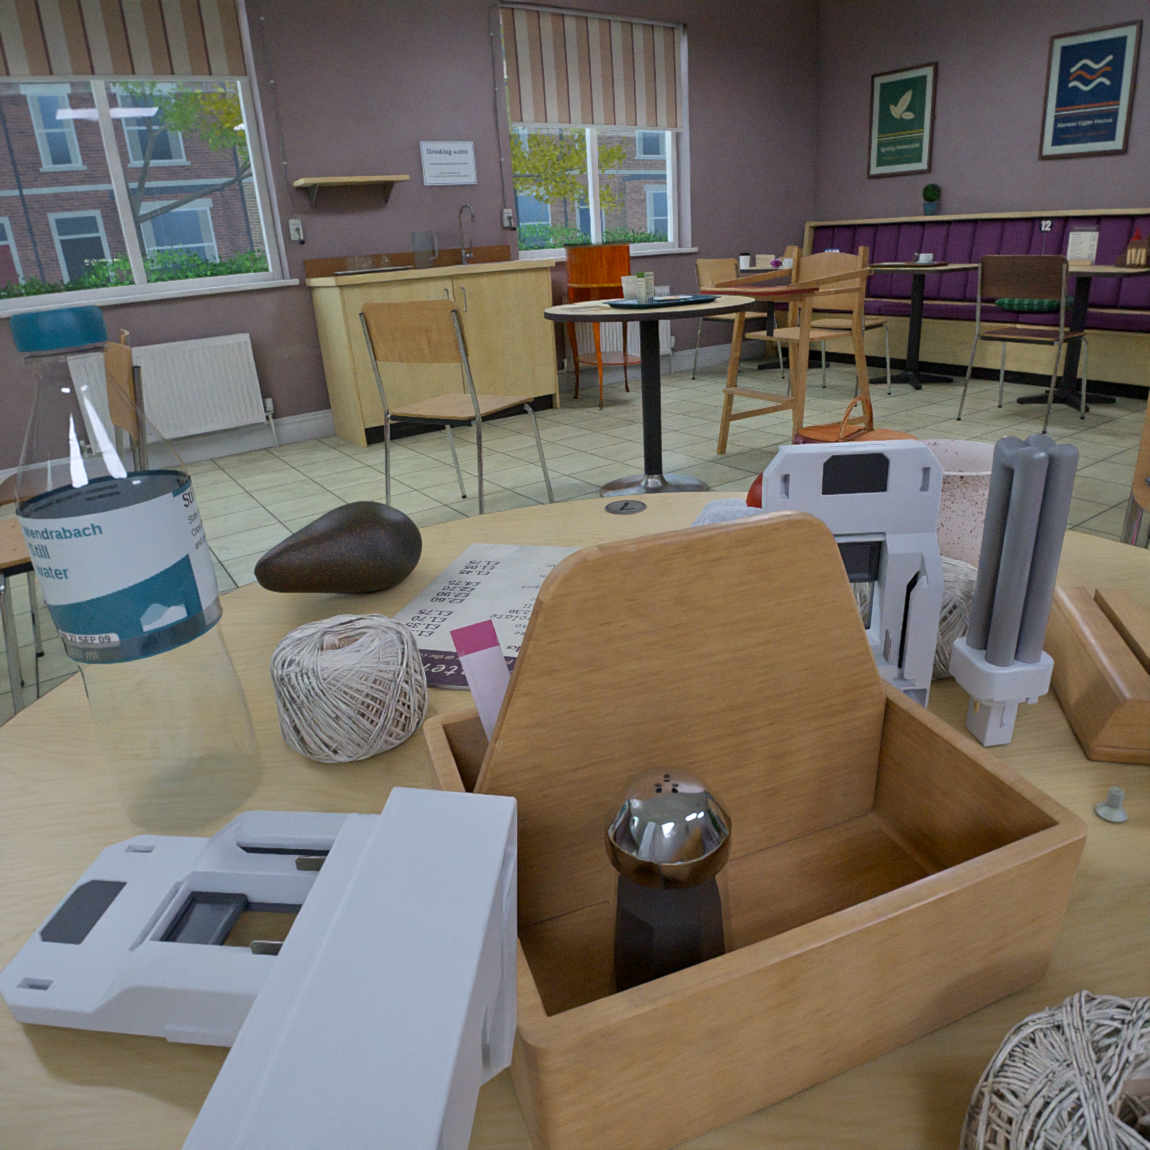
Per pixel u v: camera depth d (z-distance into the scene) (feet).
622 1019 0.565
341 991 0.344
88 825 1.105
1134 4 13.733
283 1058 0.313
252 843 0.951
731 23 17.791
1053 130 15.582
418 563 1.990
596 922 0.871
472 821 0.452
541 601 0.732
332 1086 0.303
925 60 17.369
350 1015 0.333
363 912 0.387
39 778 1.217
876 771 0.977
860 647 0.888
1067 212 15.402
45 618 7.874
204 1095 0.722
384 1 13.537
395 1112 0.295
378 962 0.360
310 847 0.946
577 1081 0.574
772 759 0.904
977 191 17.317
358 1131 0.287
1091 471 10.301
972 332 16.503
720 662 0.826
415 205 14.994
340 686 1.147
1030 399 14.268
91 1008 0.752
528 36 15.326
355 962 0.359
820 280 10.104
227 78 12.600
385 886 0.403
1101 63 14.475
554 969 0.816
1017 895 0.693
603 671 0.779
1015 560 1.013
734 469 11.318
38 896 0.975
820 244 20.674
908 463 1.126
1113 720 1.065
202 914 0.890
